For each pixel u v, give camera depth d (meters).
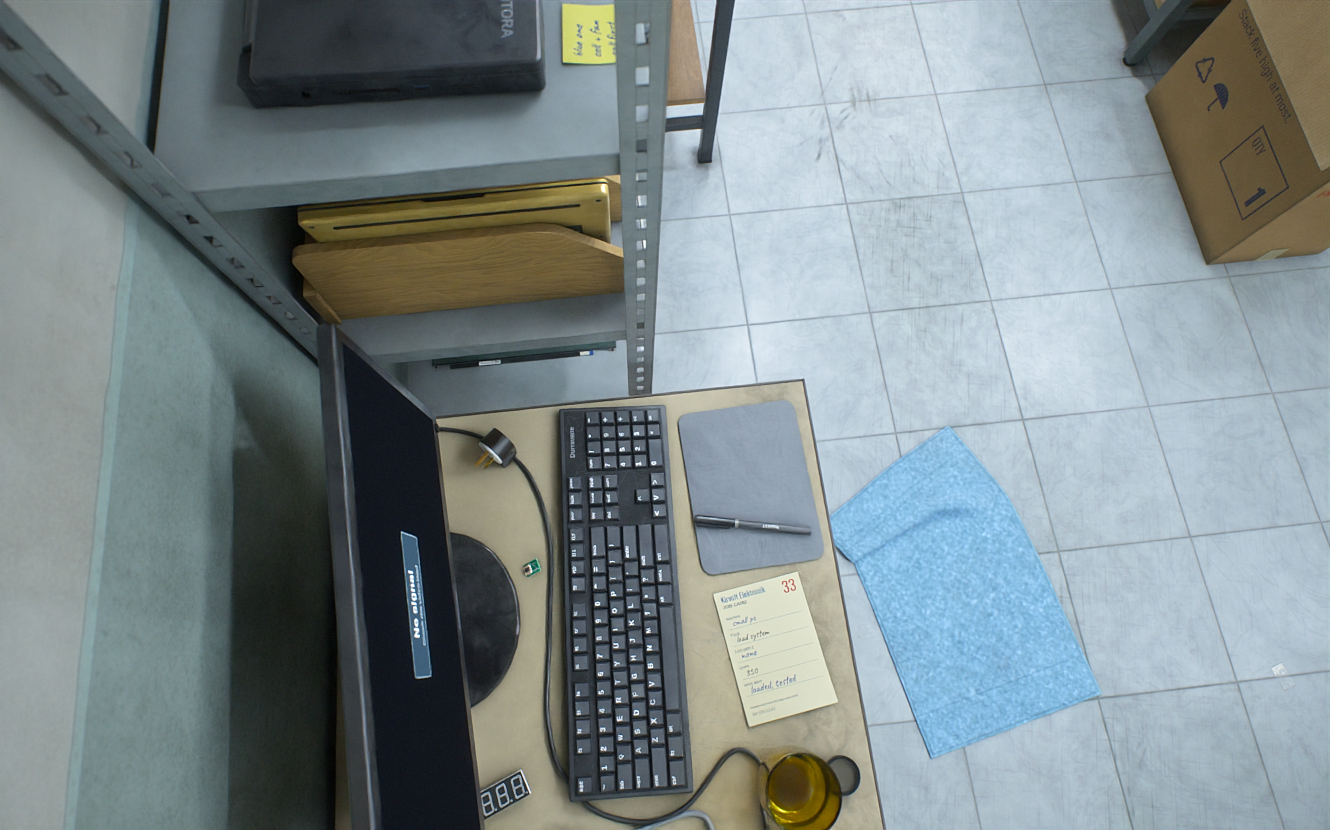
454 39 0.597
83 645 0.497
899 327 1.836
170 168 0.603
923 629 1.622
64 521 0.492
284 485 0.818
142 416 0.584
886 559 1.666
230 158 0.606
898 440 1.751
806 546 0.920
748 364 1.806
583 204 0.774
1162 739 1.562
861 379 1.796
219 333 0.713
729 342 1.823
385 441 0.694
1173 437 1.756
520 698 0.870
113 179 0.578
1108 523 1.696
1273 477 1.729
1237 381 1.798
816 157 1.980
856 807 0.837
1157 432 1.760
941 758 1.550
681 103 1.754
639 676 0.857
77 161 0.539
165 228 0.641
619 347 1.312
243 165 0.604
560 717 0.864
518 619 0.886
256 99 0.607
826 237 1.909
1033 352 1.818
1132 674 1.600
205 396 0.677
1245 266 1.889
